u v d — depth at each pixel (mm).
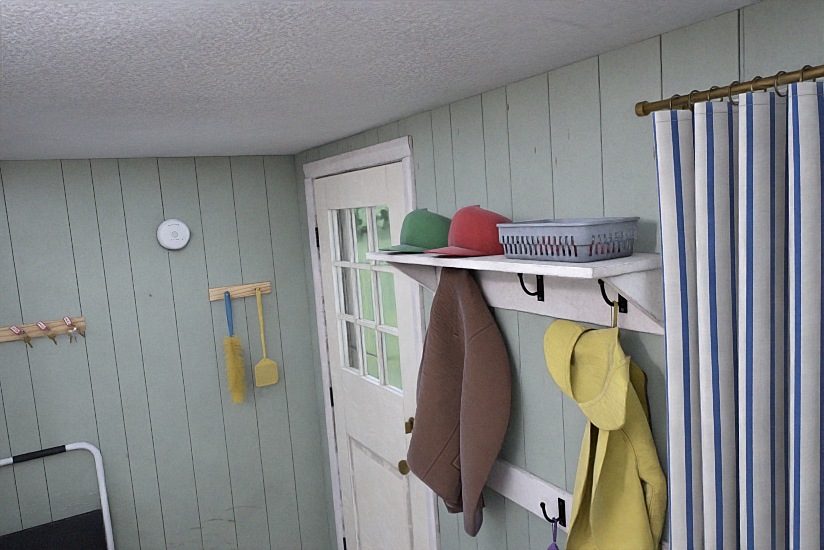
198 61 1098
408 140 1942
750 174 858
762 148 858
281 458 2954
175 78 1214
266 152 2714
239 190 2770
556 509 1530
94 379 2523
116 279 2540
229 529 2848
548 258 1188
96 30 887
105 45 962
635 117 1210
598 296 1325
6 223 2336
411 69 1284
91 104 1407
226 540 2844
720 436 968
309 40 1016
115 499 2593
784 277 902
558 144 1399
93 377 2521
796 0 932
